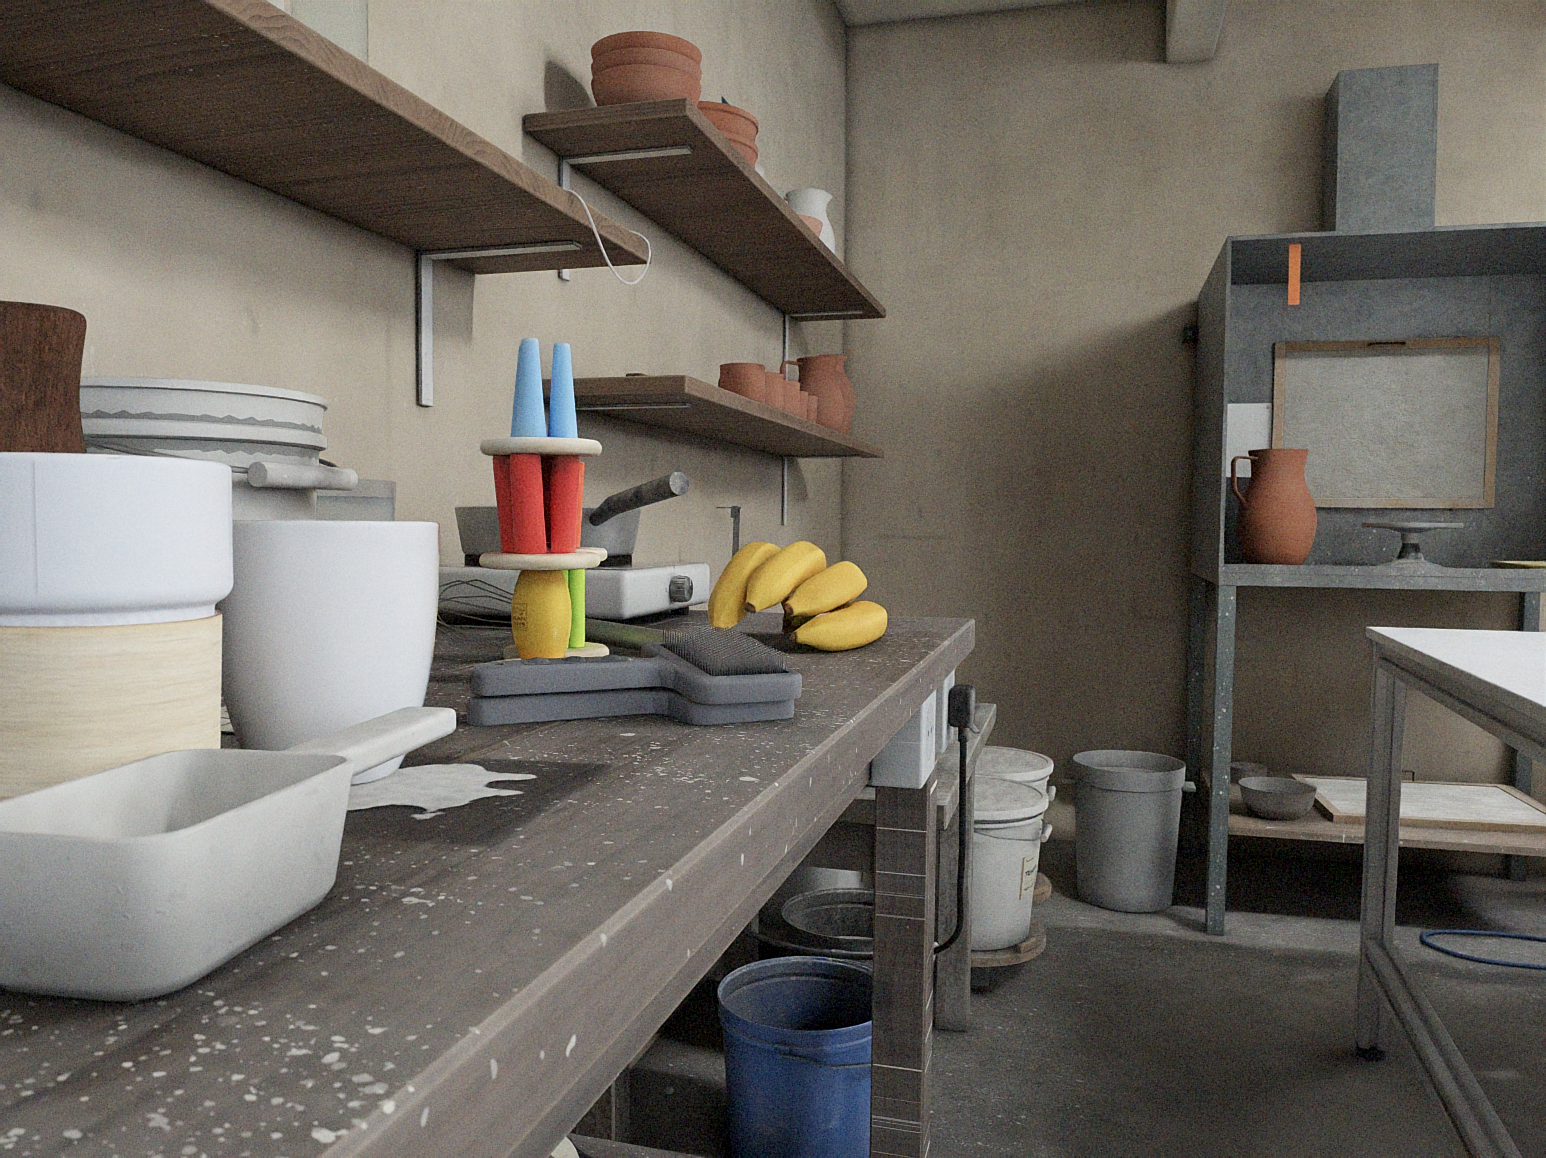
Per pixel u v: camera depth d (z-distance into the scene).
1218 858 2.597
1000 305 3.369
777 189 2.143
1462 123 3.002
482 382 1.423
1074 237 3.300
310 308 1.103
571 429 0.737
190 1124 0.194
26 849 0.233
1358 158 2.901
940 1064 1.977
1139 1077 1.931
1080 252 3.298
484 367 1.427
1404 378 2.865
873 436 3.497
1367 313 2.897
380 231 1.185
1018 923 2.294
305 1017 0.237
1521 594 2.989
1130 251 3.259
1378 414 2.887
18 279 0.795
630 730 0.570
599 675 0.598
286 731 0.420
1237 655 3.234
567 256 1.296
